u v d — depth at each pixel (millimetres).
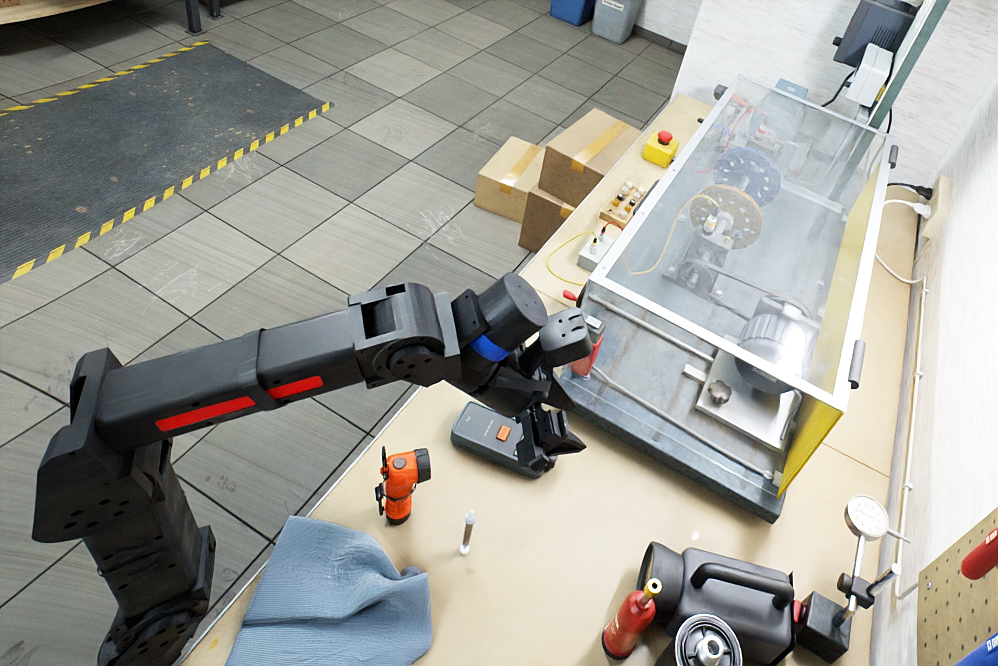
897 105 1858
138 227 2183
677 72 3966
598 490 989
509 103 3282
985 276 1155
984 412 921
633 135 2434
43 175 2262
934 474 984
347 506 890
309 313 2079
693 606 813
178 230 2213
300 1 3617
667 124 1863
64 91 2623
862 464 1126
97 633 1402
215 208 2327
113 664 688
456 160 2836
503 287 606
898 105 1857
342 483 913
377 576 810
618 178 1609
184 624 676
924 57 1769
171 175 2395
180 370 517
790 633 815
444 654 783
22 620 1417
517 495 956
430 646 781
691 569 849
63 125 2468
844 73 1877
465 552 872
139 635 668
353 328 553
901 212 1773
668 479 1028
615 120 2487
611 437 1063
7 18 2569
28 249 2026
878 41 1600
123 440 500
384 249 2355
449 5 3981
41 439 1636
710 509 1004
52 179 2256
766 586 807
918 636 765
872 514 888
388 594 782
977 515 809
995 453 837
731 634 762
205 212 2302
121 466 507
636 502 988
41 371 1755
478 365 611
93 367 510
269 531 1568
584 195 2284
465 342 594
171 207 2283
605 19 4034
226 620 768
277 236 2293
